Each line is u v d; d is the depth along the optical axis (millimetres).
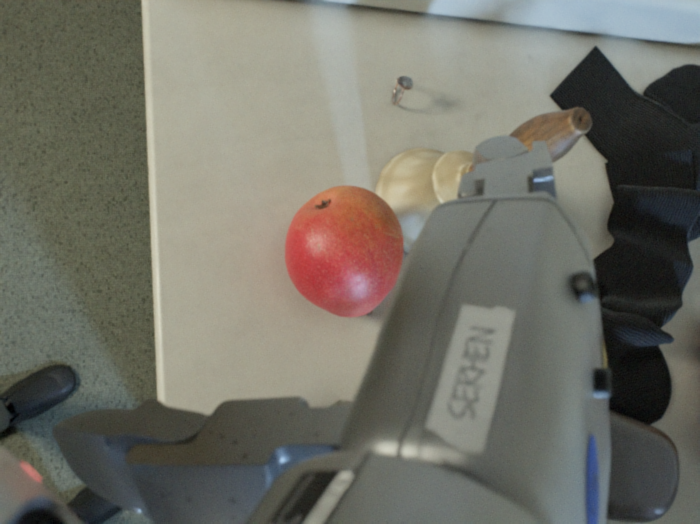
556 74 481
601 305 432
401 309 111
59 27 1231
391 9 439
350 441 97
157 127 367
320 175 398
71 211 1180
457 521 71
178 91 375
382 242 328
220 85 385
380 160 415
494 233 119
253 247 375
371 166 412
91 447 143
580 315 111
